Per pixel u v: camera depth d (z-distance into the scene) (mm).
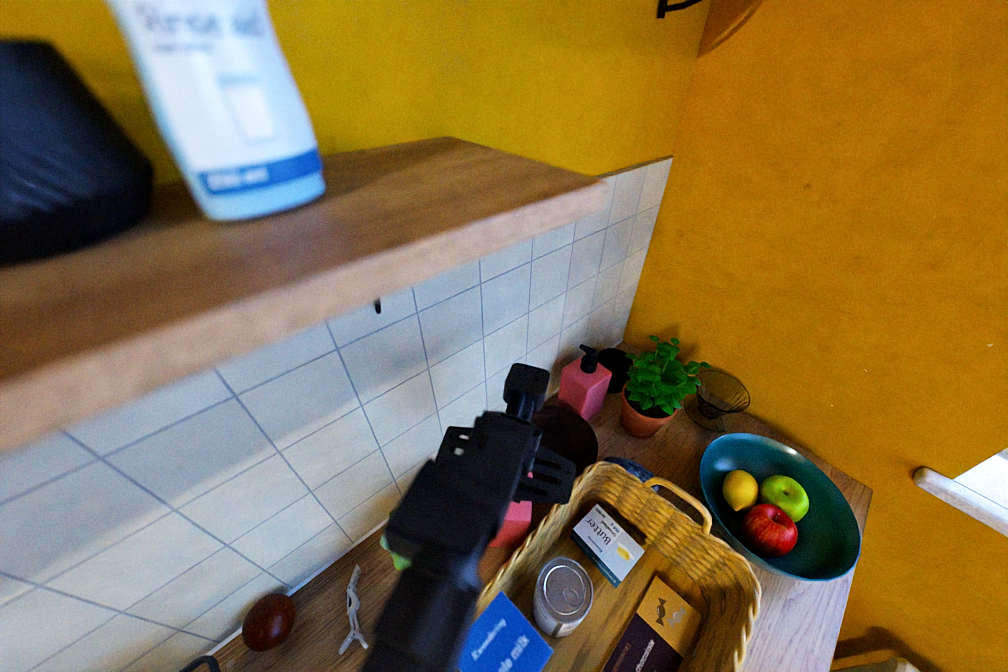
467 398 591
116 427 262
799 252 593
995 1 355
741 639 387
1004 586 556
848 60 456
